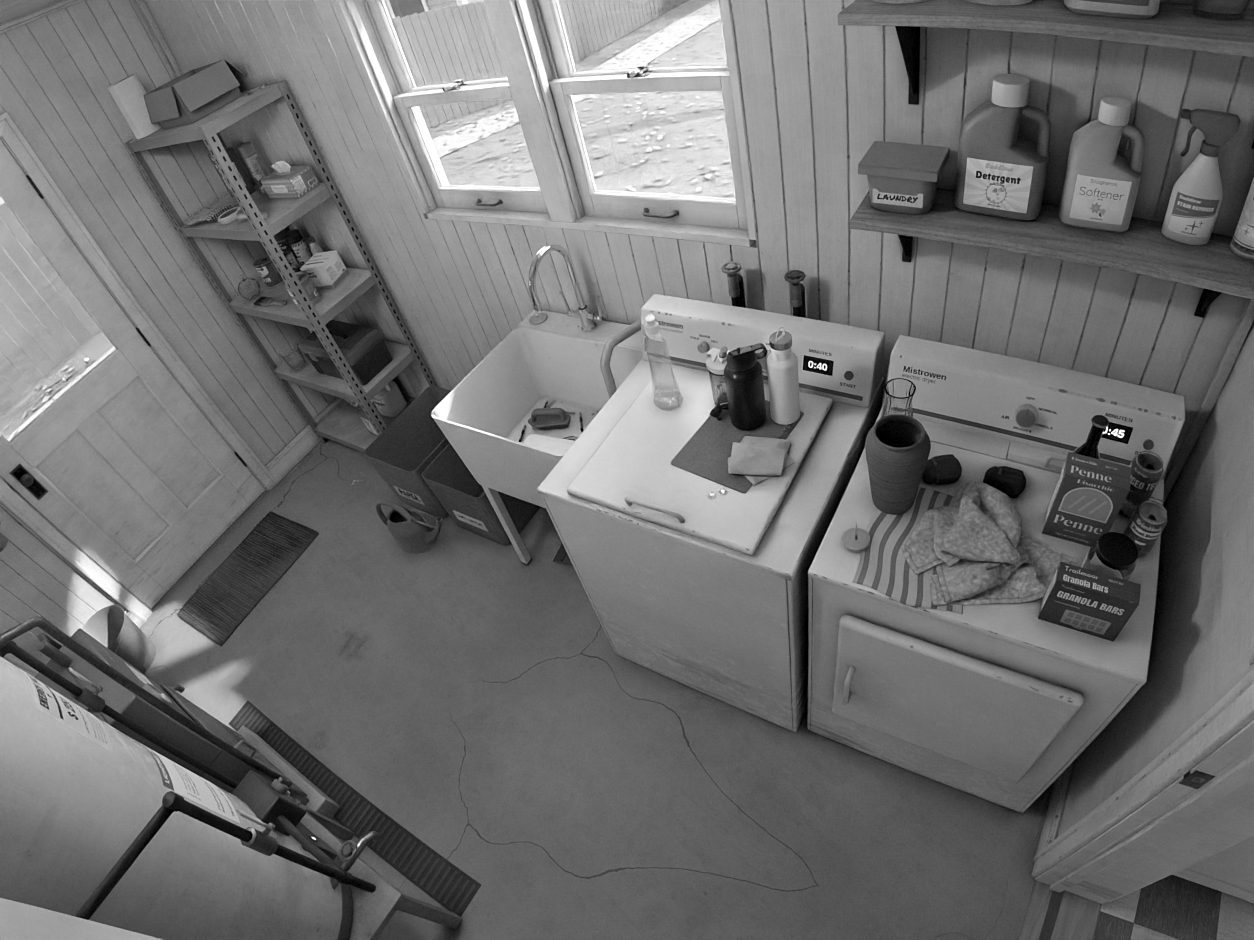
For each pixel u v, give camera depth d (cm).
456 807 207.9
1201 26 78.0
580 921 177.6
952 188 135.3
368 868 158.8
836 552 138.9
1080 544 127.0
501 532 272.8
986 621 121.1
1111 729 145.1
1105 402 132.3
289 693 250.1
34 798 80.6
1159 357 134.4
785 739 203.2
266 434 331.3
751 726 208.4
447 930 181.3
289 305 272.3
